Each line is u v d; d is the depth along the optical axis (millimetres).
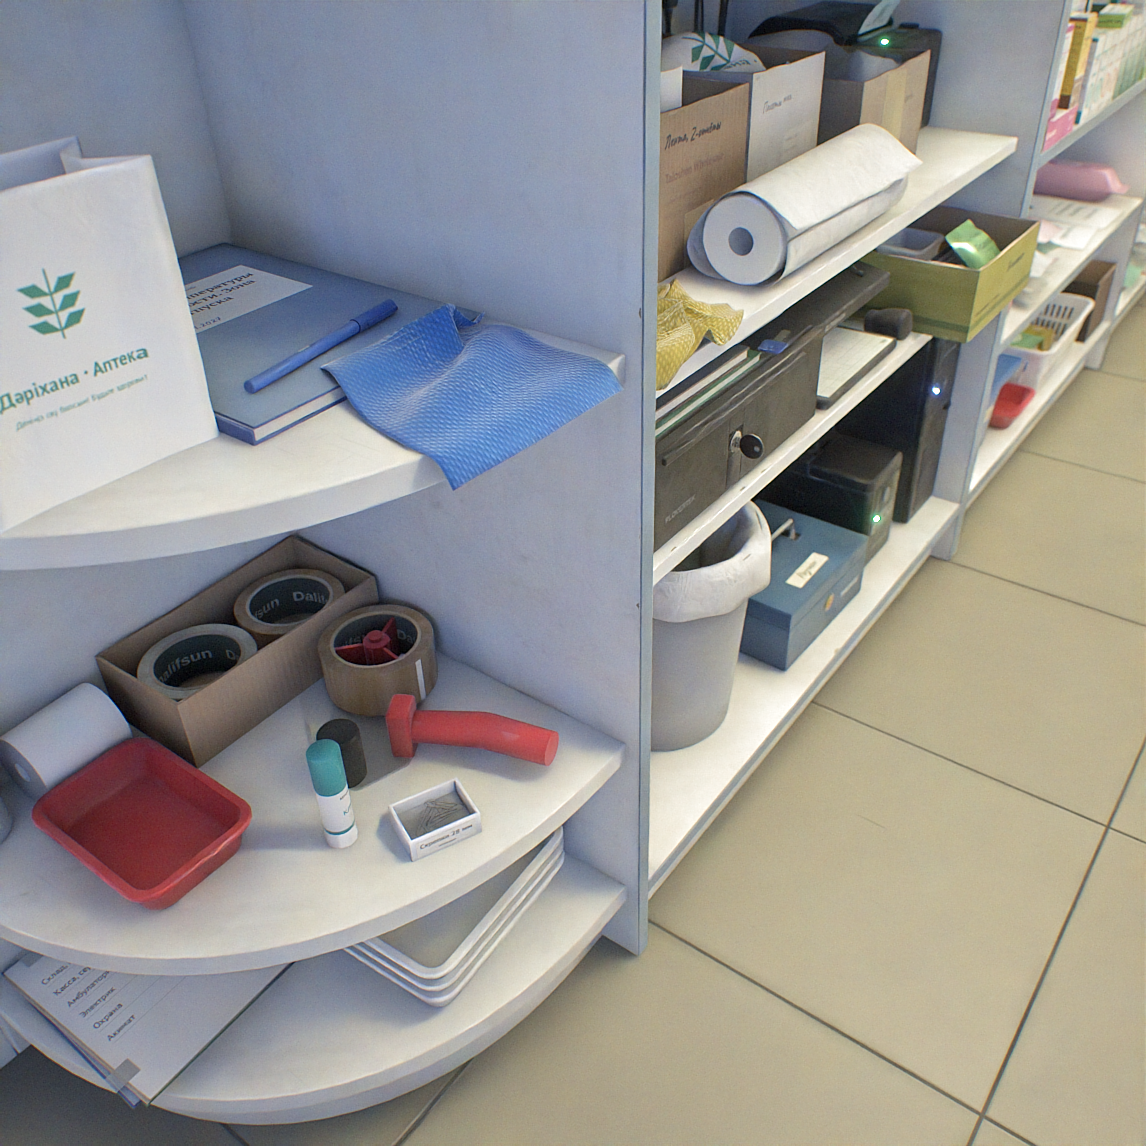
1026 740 1312
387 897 801
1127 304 2165
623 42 609
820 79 1052
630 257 677
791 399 1009
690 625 1061
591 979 1064
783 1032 1011
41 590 880
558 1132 942
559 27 629
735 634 1121
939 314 1216
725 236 908
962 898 1127
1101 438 1916
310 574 1057
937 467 1550
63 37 753
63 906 804
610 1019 1028
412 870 820
